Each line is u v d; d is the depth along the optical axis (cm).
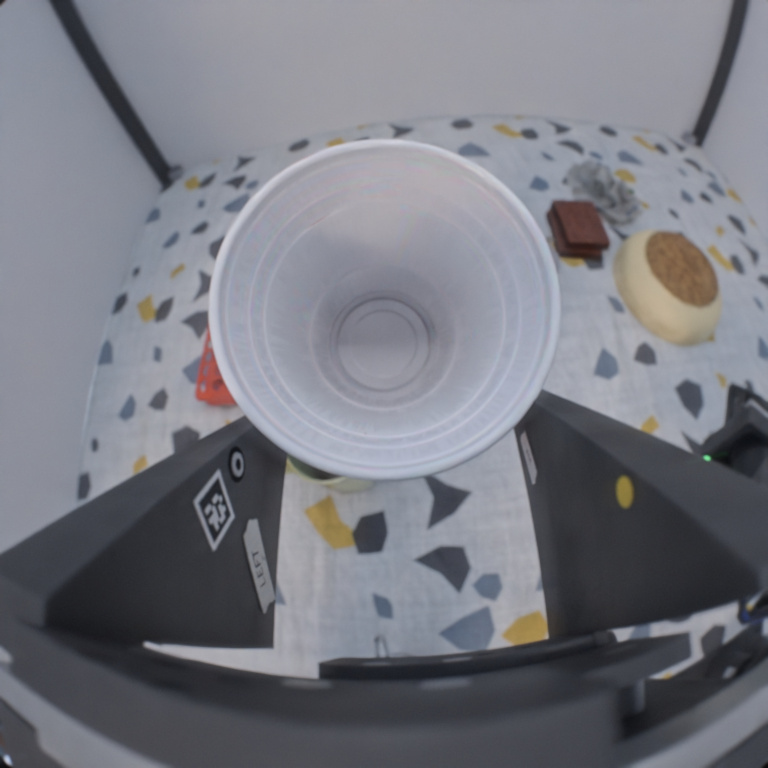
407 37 49.1
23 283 36.5
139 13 32.2
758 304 42.4
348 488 36.4
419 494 40.6
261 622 7.6
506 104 62.8
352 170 10.4
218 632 5.7
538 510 9.1
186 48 43.8
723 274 45.5
